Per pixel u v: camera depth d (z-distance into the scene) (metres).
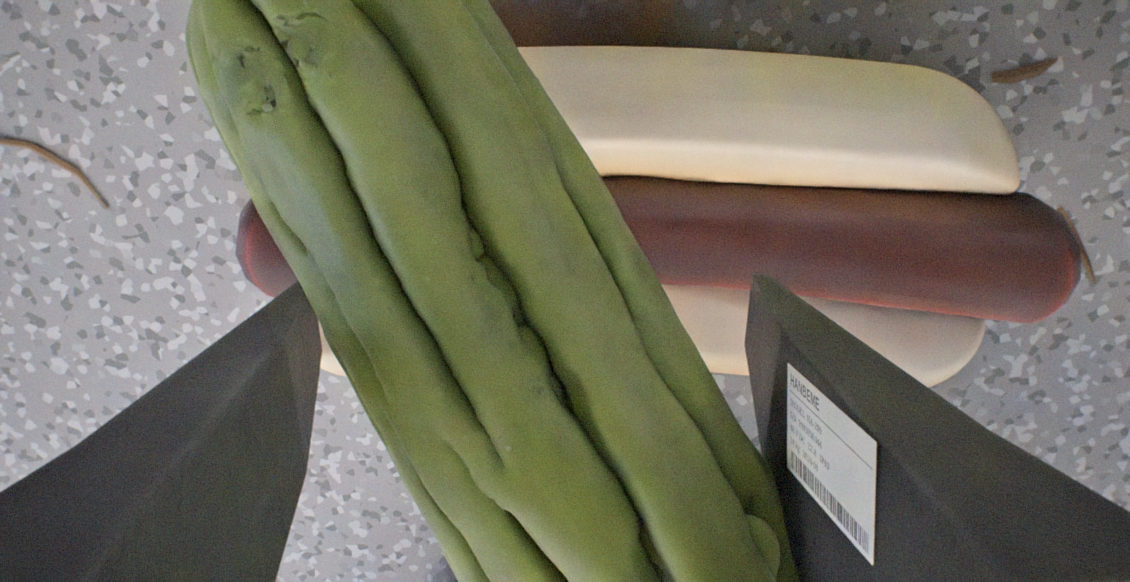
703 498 0.107
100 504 0.083
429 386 0.102
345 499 0.280
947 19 0.215
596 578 0.106
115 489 0.085
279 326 0.112
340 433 0.269
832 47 0.218
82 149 0.235
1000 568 0.075
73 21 0.222
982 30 0.215
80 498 0.084
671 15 0.216
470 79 0.100
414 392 0.103
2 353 0.262
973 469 0.087
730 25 0.217
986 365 0.253
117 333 0.258
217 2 0.100
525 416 0.102
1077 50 0.217
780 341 0.112
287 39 0.098
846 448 0.097
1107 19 0.213
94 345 0.260
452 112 0.100
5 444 0.275
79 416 0.270
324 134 0.100
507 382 0.101
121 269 0.249
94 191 0.239
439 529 0.112
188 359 0.261
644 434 0.105
